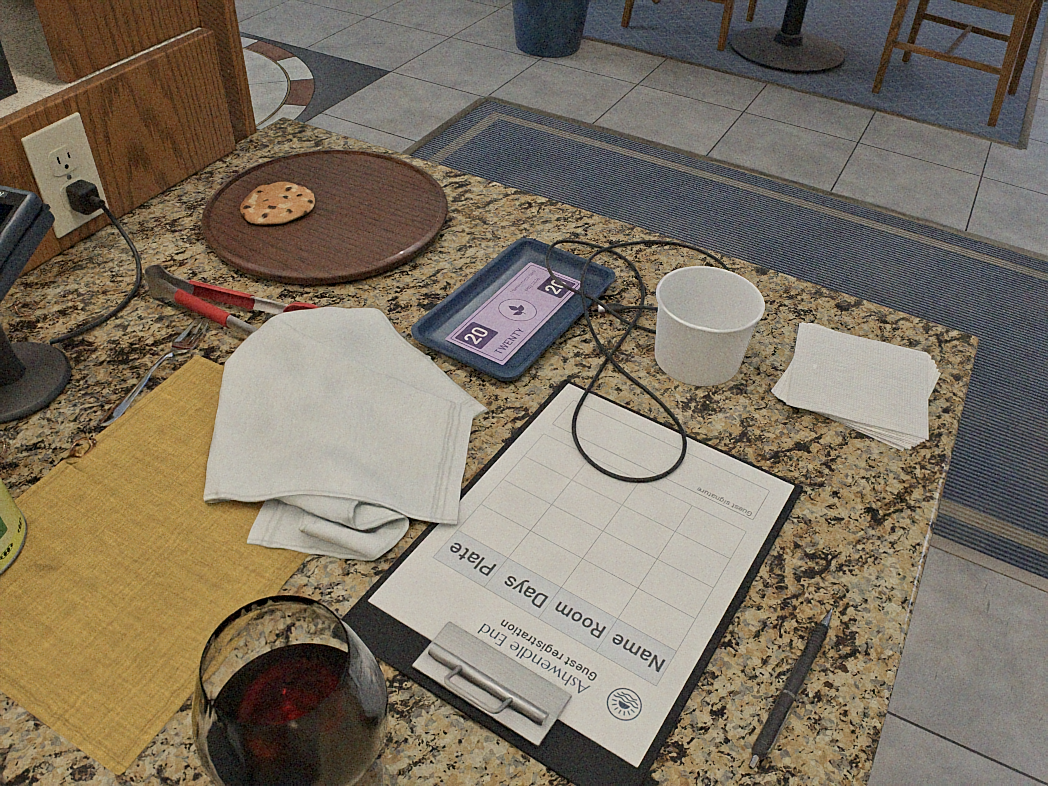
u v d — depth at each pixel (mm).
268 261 897
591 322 864
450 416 741
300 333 768
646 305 888
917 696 1399
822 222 2466
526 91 3033
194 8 981
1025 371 2015
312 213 967
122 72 904
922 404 781
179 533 653
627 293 901
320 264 896
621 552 653
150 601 611
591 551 653
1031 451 1821
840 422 769
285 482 671
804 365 815
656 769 537
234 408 733
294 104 2902
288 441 709
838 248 2370
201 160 1050
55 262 908
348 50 3251
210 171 1056
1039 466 1790
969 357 846
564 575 636
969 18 3816
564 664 583
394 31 3405
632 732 550
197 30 991
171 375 785
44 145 848
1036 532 1659
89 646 582
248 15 3491
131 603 609
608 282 887
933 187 2647
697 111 2967
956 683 1417
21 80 881
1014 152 2852
